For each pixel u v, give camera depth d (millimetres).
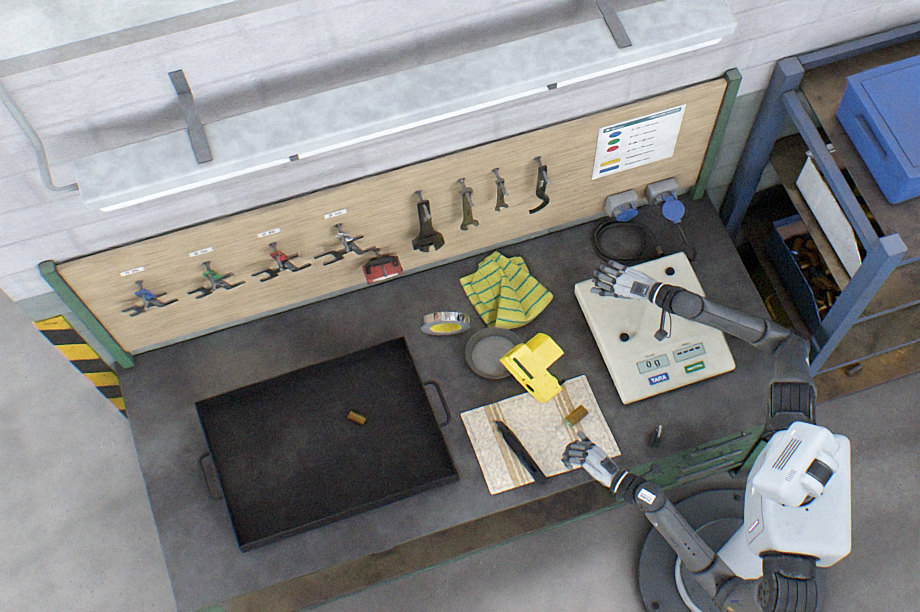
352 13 2415
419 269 3629
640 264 3580
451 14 2528
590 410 3445
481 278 3618
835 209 3360
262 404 3424
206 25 2299
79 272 2917
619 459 3386
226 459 3352
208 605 3191
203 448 3382
